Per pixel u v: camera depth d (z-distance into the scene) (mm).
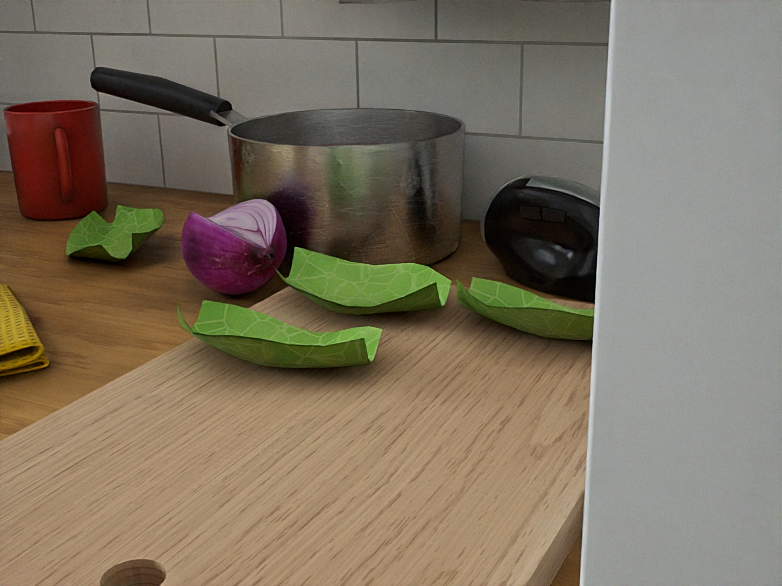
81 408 452
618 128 165
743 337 166
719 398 171
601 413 182
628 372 177
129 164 992
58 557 338
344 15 833
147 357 557
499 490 376
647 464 181
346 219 671
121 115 978
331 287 599
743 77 154
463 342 523
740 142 157
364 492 376
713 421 173
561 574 354
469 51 792
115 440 421
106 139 996
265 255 624
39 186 849
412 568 329
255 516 361
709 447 175
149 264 731
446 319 557
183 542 346
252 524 356
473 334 534
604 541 190
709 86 156
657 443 179
